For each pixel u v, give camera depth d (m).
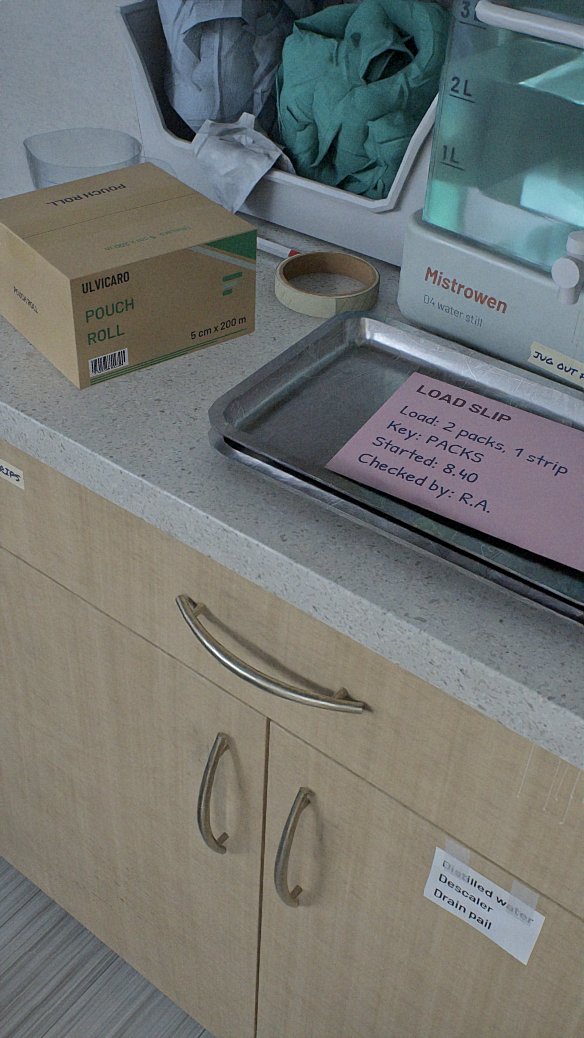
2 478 0.859
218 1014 1.166
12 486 0.855
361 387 0.748
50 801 1.164
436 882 0.748
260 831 0.884
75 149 0.967
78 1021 1.308
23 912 1.418
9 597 0.965
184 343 0.800
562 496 0.660
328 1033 1.004
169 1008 1.325
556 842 0.644
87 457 0.715
